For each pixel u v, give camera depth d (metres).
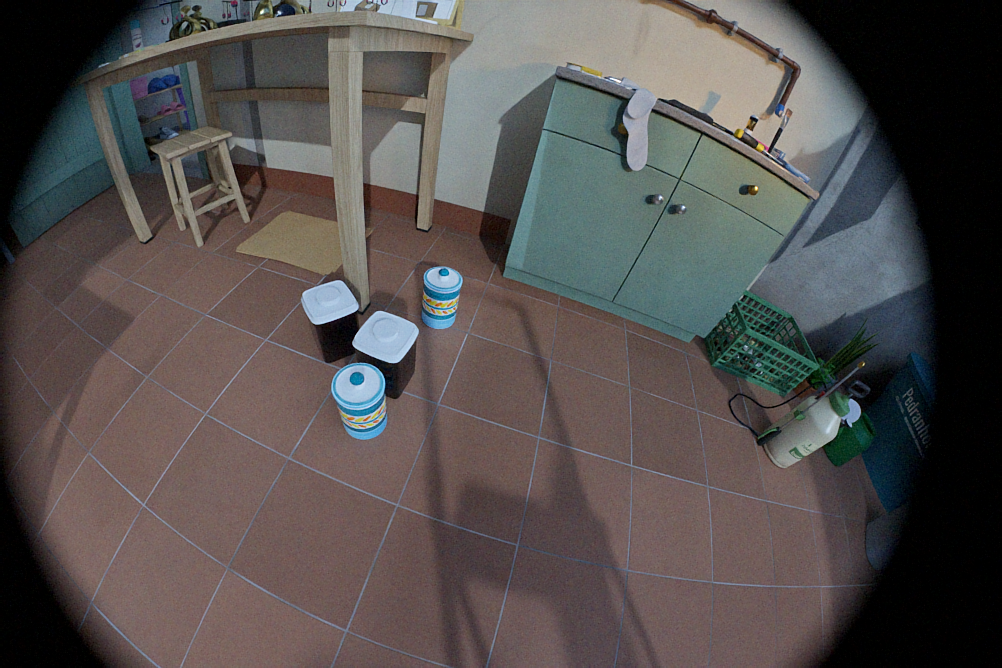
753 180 0.714
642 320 1.281
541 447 0.869
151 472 0.622
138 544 0.507
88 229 1.222
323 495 0.699
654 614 0.600
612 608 0.610
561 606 0.610
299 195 1.592
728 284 0.978
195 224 1.138
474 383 0.974
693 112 0.705
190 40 0.459
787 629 0.532
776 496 0.834
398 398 0.902
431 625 0.559
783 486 0.862
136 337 0.861
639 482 0.834
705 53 0.701
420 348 1.029
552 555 0.686
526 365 1.051
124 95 1.321
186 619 0.446
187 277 1.079
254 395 0.828
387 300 1.148
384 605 0.571
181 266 1.115
